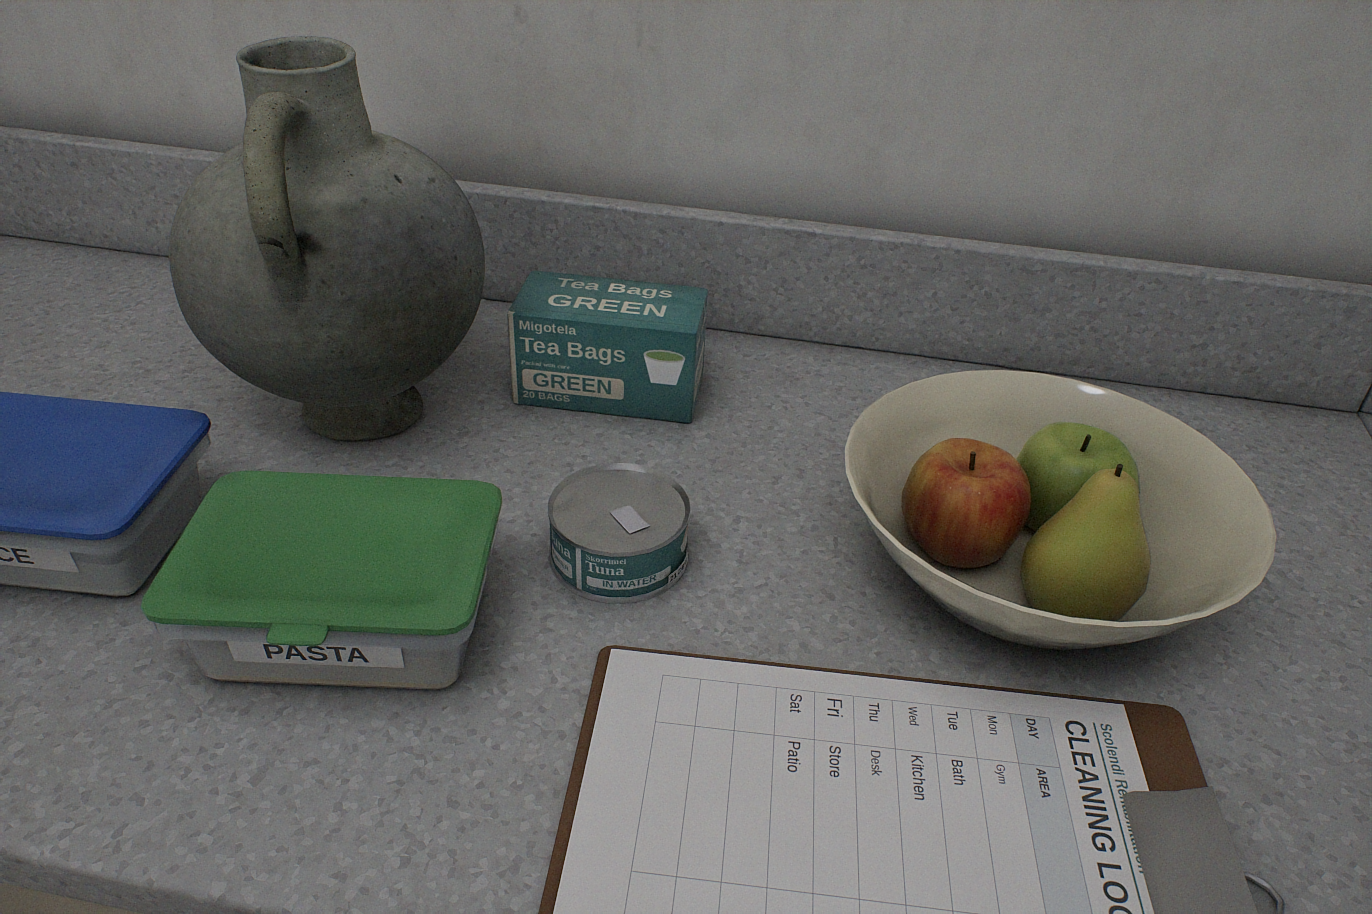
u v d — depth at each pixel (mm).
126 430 646
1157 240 826
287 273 600
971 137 809
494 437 763
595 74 838
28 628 599
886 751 545
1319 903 492
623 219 857
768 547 678
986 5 755
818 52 795
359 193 630
